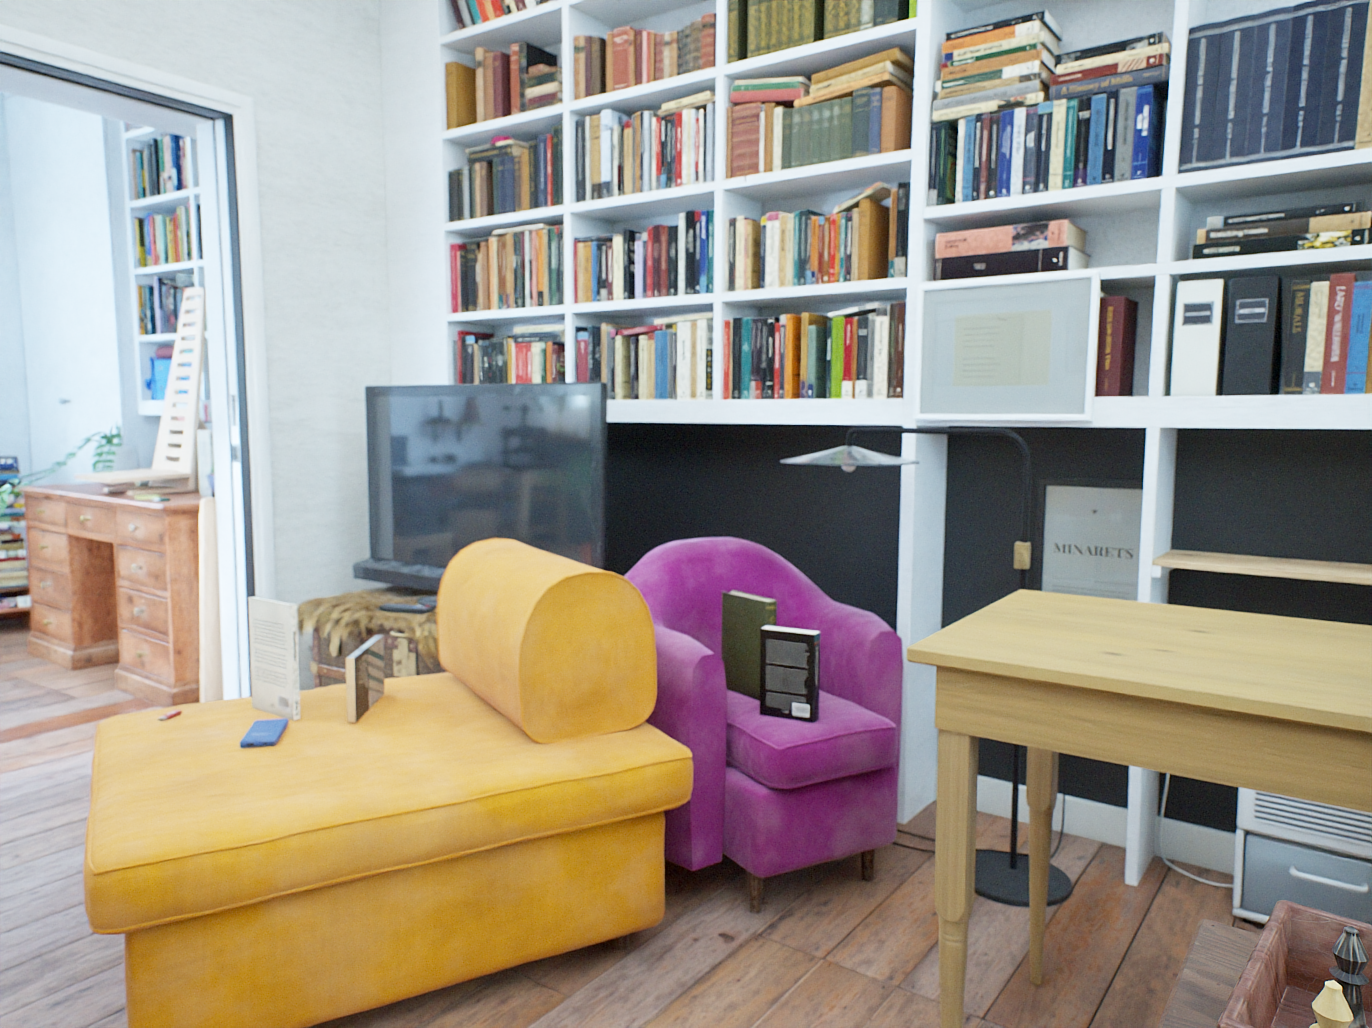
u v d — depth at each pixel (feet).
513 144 11.006
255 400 10.962
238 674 11.452
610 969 6.510
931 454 8.774
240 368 10.909
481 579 7.334
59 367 17.003
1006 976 6.476
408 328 12.164
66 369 16.658
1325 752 3.934
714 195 9.655
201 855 5.087
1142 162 7.335
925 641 4.922
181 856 5.036
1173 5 7.760
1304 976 2.067
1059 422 7.762
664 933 6.952
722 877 7.781
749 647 7.814
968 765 4.758
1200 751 4.178
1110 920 7.207
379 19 11.992
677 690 7.094
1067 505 8.448
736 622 7.922
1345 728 3.832
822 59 8.887
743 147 9.267
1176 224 7.334
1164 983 6.439
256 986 5.381
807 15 8.785
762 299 9.313
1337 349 6.744
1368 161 6.541
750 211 9.815
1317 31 6.683
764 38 9.047
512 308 11.180
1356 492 7.322
